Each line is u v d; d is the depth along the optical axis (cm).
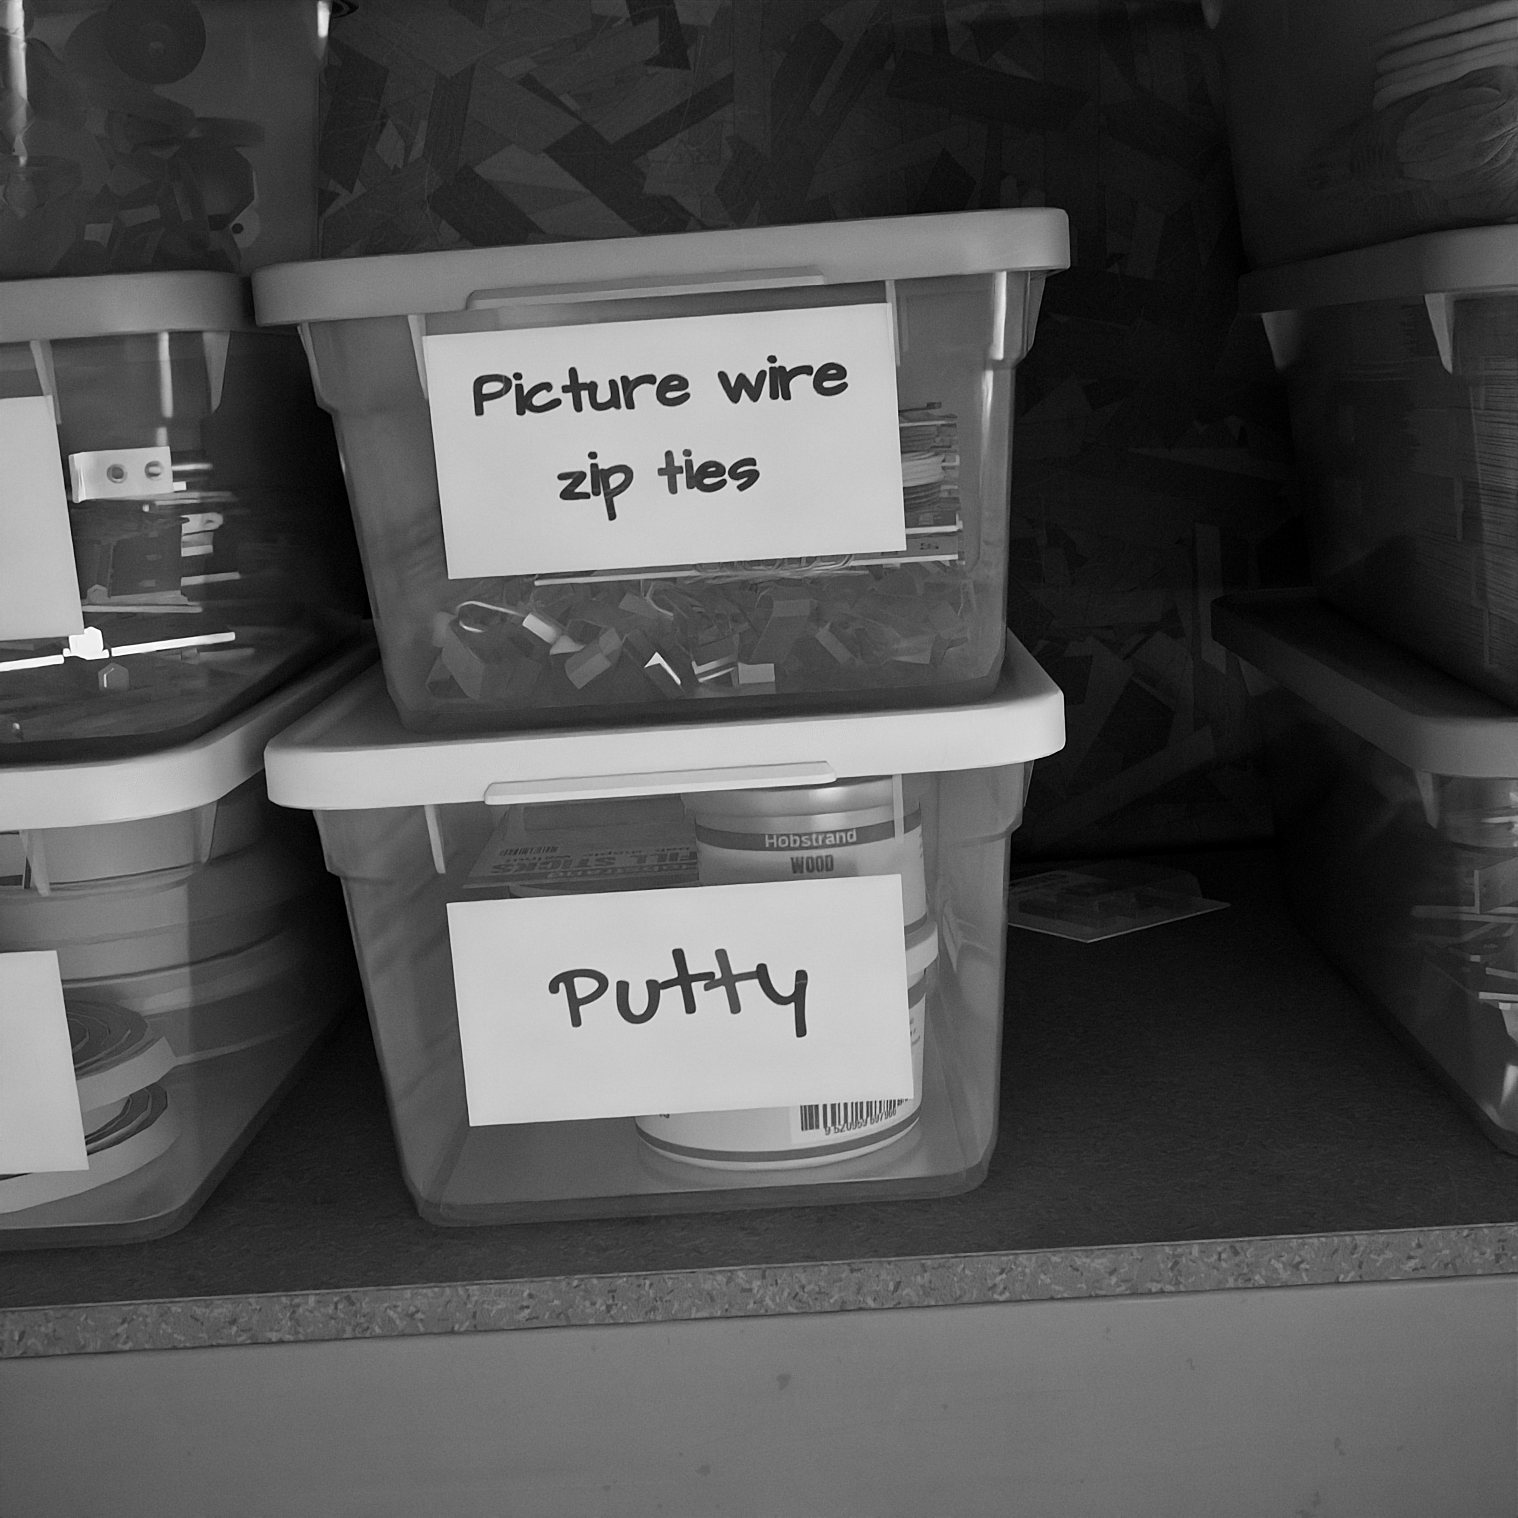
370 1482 60.7
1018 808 61.6
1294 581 105.0
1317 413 81.8
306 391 75.8
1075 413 104.0
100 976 79.5
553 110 102.5
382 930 61.7
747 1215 63.2
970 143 102.3
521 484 60.2
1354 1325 59.4
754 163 102.6
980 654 66.6
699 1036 62.1
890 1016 61.9
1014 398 60.9
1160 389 103.8
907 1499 60.5
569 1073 62.4
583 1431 60.4
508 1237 62.8
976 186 102.6
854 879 61.0
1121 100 101.9
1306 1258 59.2
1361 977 77.4
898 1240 60.7
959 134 102.3
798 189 102.8
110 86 63.8
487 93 102.4
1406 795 66.2
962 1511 60.5
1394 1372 59.6
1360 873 75.1
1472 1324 59.4
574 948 61.5
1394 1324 59.4
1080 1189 63.4
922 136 102.3
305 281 58.1
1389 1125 66.8
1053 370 103.8
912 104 102.1
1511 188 64.2
